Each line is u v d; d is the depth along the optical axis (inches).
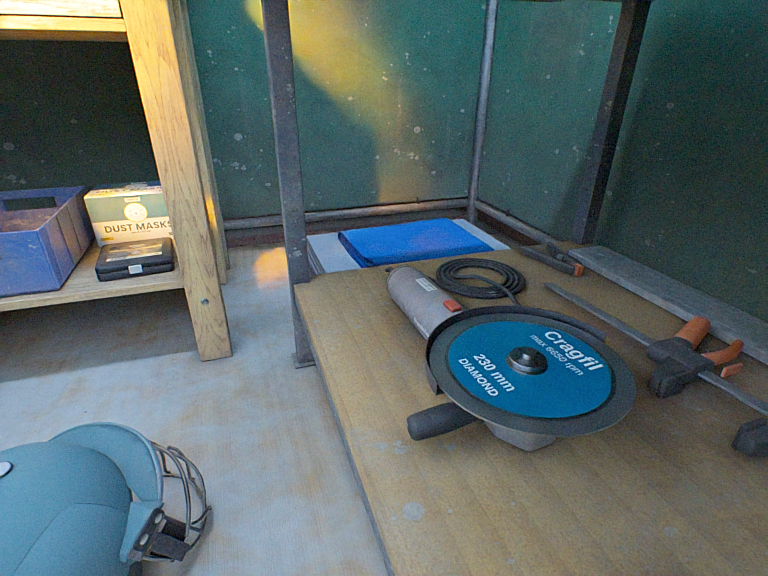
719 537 16.90
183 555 22.71
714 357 25.67
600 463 20.02
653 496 18.50
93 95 49.21
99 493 19.06
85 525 17.91
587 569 15.81
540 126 53.46
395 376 25.56
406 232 56.97
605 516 17.67
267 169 58.64
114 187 44.64
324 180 61.69
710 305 31.84
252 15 50.77
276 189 60.14
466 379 19.51
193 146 32.42
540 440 20.30
